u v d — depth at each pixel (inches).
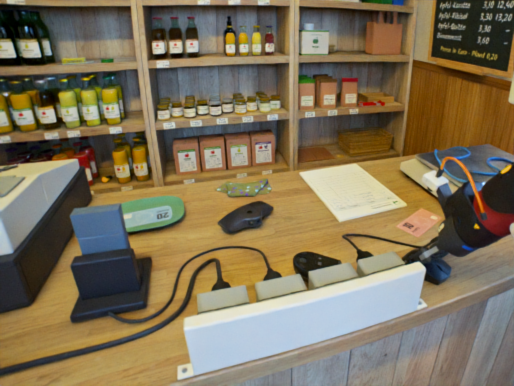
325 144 100.83
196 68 81.12
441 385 32.52
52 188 26.39
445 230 22.30
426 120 84.78
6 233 19.91
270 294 19.26
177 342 19.35
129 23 72.34
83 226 20.42
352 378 26.26
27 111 61.26
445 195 23.09
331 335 20.06
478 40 65.00
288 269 26.35
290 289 19.72
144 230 30.21
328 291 19.13
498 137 63.24
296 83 77.78
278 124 91.86
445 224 22.57
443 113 78.29
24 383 16.84
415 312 22.27
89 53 71.31
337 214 33.96
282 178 41.88
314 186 39.61
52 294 22.24
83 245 20.81
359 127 103.15
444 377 32.11
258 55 76.37
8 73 56.87
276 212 34.41
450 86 75.00
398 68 91.67
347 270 21.48
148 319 20.67
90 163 72.25
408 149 93.93
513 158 38.97
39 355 18.16
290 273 25.91
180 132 84.82
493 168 36.02
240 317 17.10
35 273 22.00
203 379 17.41
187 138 79.74
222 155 80.73
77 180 31.24
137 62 64.31
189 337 16.34
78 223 20.25
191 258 26.65
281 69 83.26
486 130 66.06
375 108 87.43
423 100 85.13
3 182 22.47
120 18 71.32
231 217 31.08
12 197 21.05
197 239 29.47
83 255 20.79
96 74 73.24
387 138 93.79
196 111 77.45
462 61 70.05
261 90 88.82
